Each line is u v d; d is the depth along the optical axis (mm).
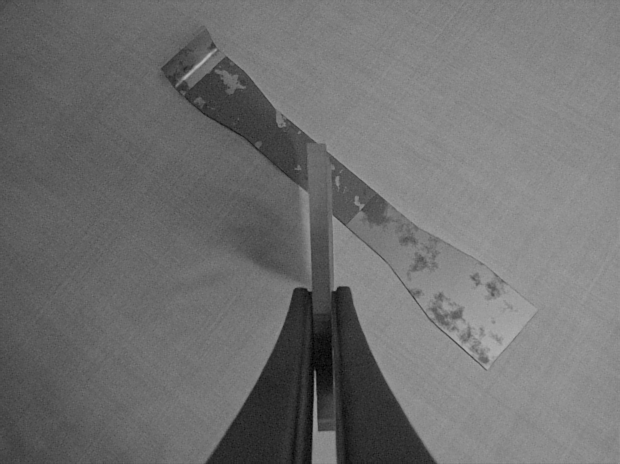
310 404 91
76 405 264
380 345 256
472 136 282
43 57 330
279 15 319
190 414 256
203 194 290
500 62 294
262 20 319
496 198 271
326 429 117
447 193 275
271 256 275
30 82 325
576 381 242
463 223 269
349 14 314
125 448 255
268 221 281
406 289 263
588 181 268
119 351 269
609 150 272
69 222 294
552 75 288
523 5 303
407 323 258
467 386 246
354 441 68
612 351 244
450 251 263
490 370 247
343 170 282
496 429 239
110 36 329
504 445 237
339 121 294
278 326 264
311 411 94
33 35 336
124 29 329
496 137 281
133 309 275
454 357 251
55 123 314
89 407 263
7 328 280
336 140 291
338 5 317
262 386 81
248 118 297
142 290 278
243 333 265
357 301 264
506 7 303
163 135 304
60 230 293
